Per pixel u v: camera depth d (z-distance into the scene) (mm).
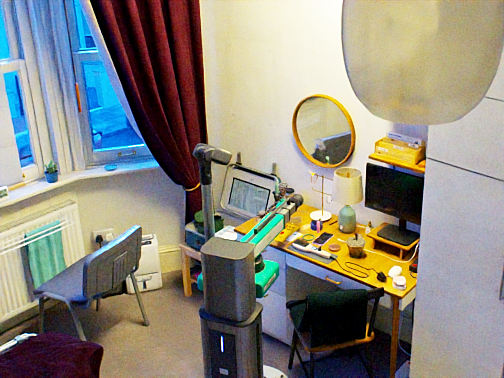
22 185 3980
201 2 4232
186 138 4205
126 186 4421
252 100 4223
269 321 3947
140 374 3720
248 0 3973
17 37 3834
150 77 3840
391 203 3584
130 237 3683
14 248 3715
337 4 3577
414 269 3409
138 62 3826
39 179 4105
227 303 2982
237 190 4445
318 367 3791
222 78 4334
